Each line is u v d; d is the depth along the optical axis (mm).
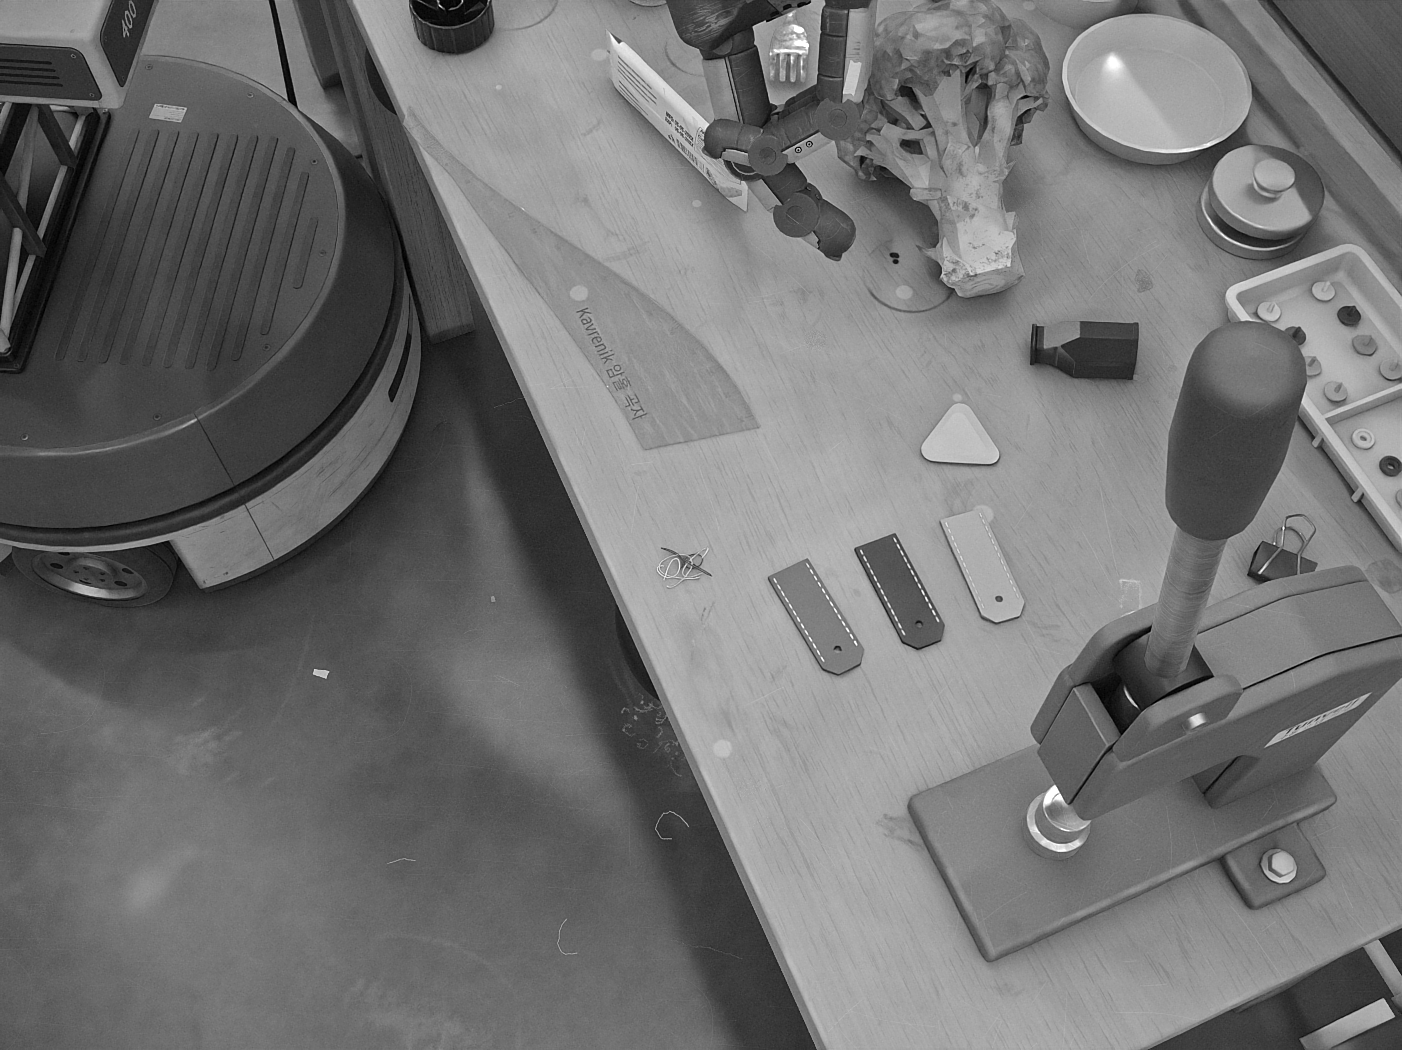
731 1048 1507
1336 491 888
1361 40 948
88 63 1207
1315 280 954
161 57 1727
